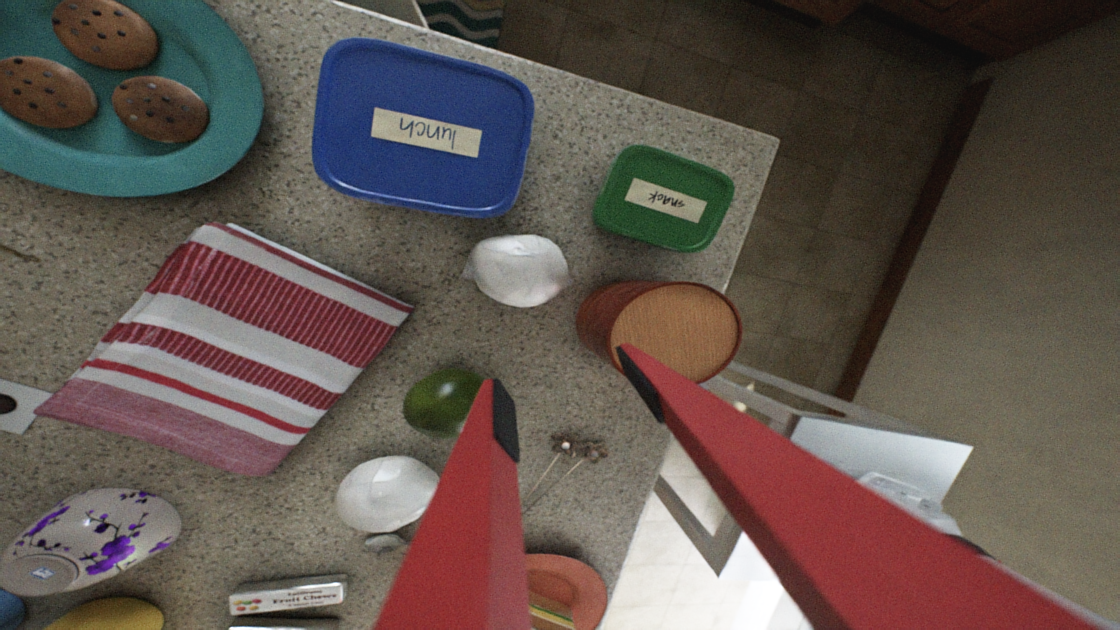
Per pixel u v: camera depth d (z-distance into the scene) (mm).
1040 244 1103
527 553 371
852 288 1488
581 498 370
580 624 387
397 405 314
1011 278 1145
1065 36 1170
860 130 1348
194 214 257
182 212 256
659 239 284
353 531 329
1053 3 1042
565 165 300
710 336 254
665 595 1633
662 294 241
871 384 1461
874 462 552
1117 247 963
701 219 287
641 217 277
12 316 249
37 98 218
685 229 286
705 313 250
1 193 235
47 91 218
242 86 237
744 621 1762
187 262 244
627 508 384
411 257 291
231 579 316
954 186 1360
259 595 308
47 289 250
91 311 257
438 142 233
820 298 1467
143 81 227
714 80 1205
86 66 228
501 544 69
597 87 293
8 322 249
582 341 324
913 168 1427
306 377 284
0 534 275
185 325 261
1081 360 972
